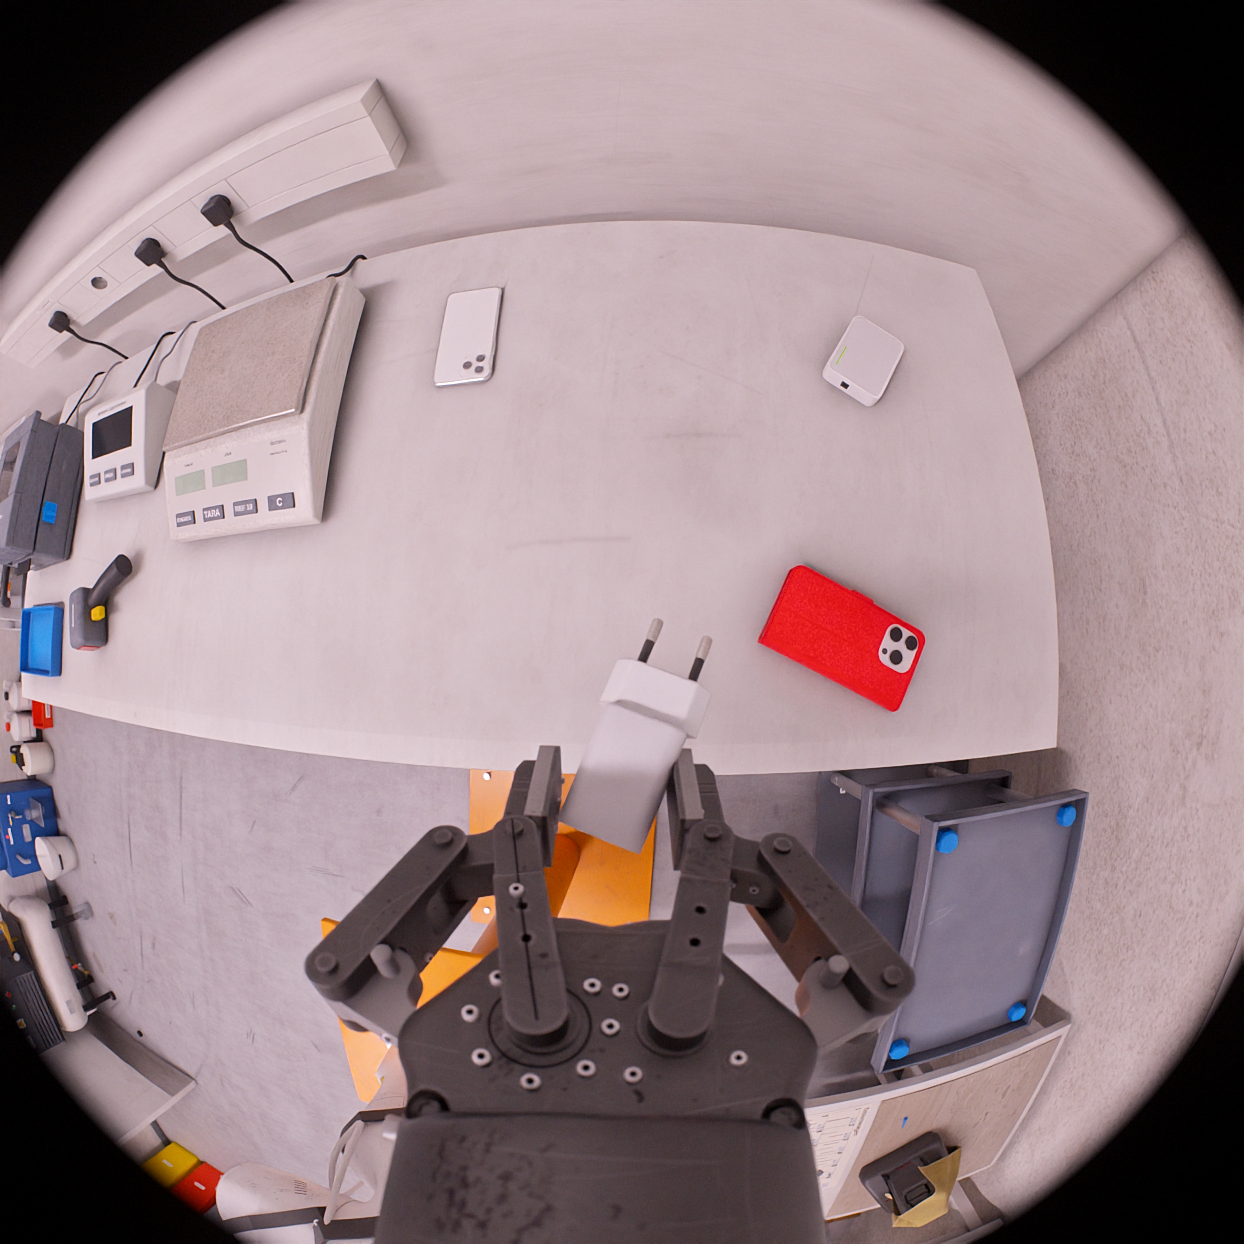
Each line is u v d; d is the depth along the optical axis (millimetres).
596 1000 88
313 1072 1327
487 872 129
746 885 128
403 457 541
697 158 496
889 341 491
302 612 538
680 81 362
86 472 543
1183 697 479
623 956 98
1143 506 566
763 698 498
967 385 504
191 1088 1290
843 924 101
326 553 540
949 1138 525
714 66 332
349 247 624
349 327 527
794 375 518
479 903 1327
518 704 514
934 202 479
